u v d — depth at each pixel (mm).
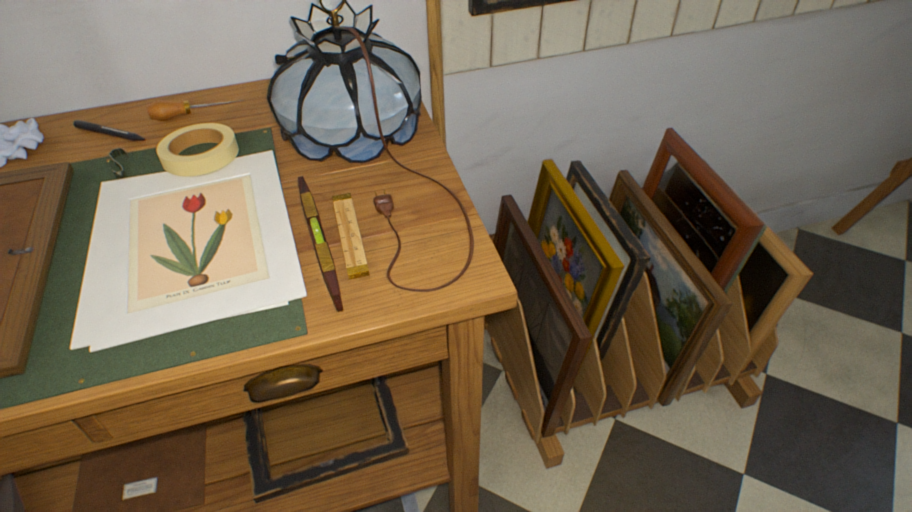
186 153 935
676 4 1240
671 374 1388
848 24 1431
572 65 1284
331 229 821
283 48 1078
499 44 1185
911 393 1548
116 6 954
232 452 1231
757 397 1500
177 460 1216
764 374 1592
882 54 1536
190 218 827
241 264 768
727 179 1704
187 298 731
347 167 911
